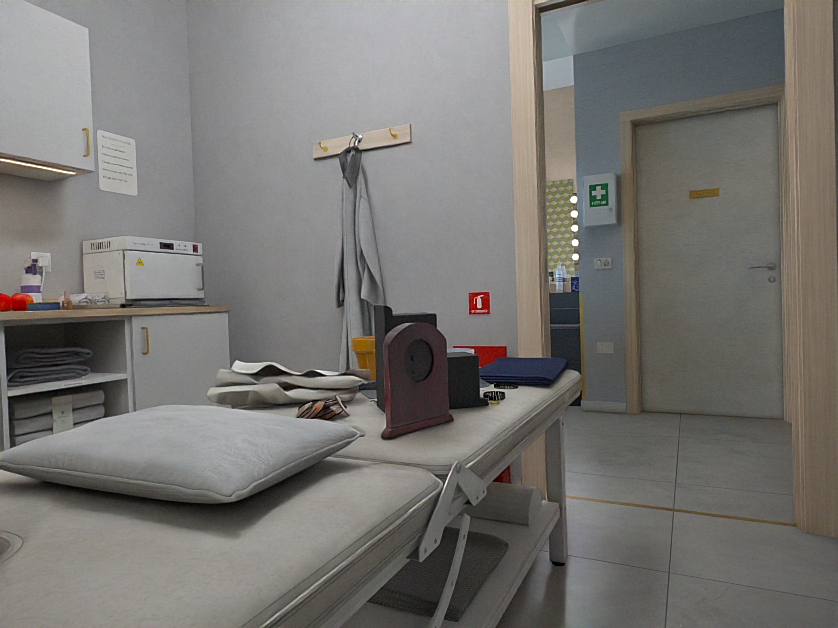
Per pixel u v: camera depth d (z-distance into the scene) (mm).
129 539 577
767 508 2191
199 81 3196
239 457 658
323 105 2818
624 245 3982
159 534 587
